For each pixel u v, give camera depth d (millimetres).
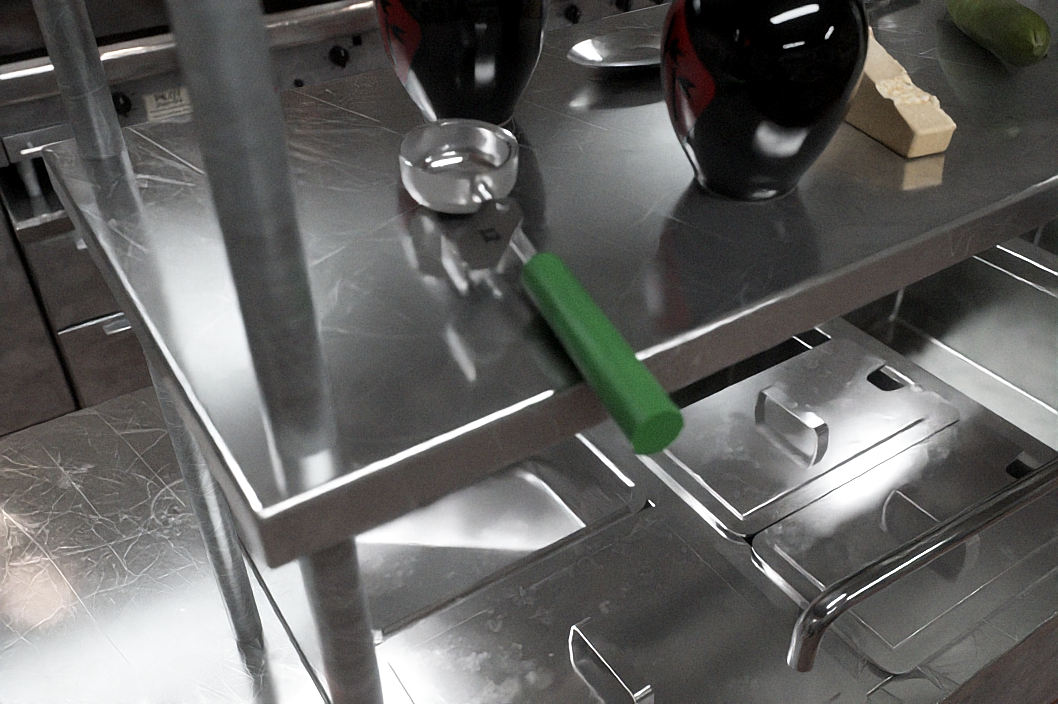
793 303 438
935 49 679
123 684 783
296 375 327
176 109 2047
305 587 397
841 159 540
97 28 2018
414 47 528
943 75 639
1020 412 1335
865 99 560
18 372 2106
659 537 890
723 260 455
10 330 2050
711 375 1324
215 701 770
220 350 401
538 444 388
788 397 1006
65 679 787
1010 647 803
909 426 1013
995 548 875
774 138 460
